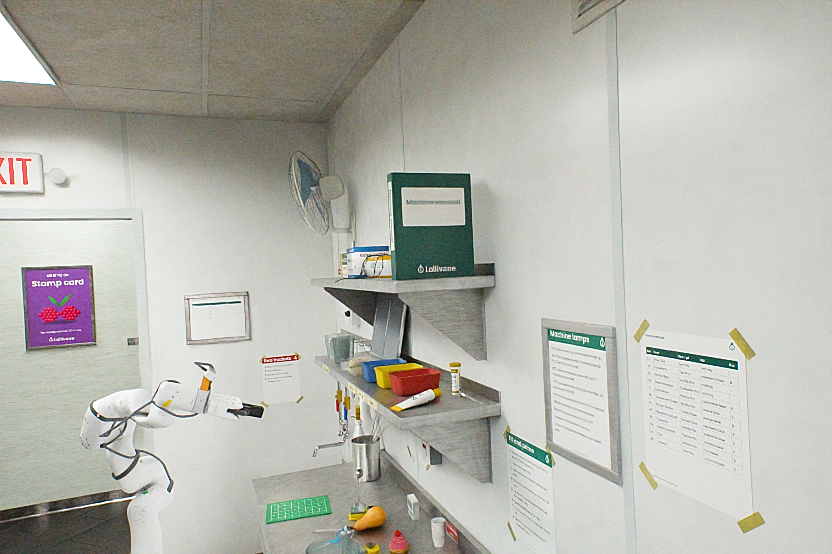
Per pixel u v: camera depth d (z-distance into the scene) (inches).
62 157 119.80
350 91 114.85
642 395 42.57
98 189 122.04
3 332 174.73
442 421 60.47
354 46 91.95
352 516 82.26
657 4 39.54
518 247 57.89
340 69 102.11
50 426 179.02
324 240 138.84
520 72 56.01
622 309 43.95
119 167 123.39
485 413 62.26
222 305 130.43
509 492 62.24
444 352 77.24
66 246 180.18
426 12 77.26
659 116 39.73
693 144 37.18
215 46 89.92
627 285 43.41
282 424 135.54
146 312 125.06
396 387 69.25
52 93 109.98
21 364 176.33
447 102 72.31
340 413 134.78
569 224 49.76
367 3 77.46
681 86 37.89
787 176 31.55
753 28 33.07
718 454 36.59
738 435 35.16
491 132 62.00
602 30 44.77
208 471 129.89
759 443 33.95
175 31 84.07
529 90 54.67
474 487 70.57
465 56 66.99
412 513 81.46
